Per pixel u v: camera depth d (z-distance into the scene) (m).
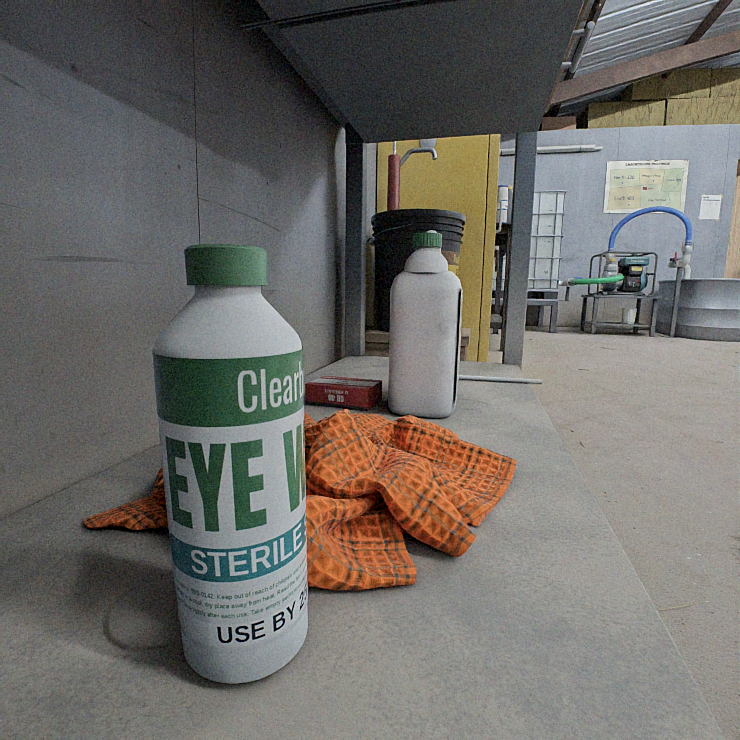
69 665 0.193
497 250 2.076
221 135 0.645
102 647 0.205
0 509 0.359
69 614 0.226
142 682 0.186
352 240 1.165
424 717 0.174
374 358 1.184
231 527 0.167
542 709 0.176
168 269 0.554
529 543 0.304
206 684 0.187
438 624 0.227
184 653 0.194
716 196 4.665
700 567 0.572
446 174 1.526
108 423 0.474
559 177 5.081
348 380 0.705
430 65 0.660
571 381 1.886
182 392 0.158
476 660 0.203
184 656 0.202
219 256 0.162
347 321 1.211
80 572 0.262
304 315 1.012
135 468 0.425
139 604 0.236
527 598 0.247
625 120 4.884
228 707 0.176
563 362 2.434
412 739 0.164
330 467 0.304
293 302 0.947
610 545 0.300
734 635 0.447
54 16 0.370
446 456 0.429
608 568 0.273
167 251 0.550
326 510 0.266
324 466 0.303
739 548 0.613
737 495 0.786
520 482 0.405
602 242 5.083
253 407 0.162
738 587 0.527
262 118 0.760
